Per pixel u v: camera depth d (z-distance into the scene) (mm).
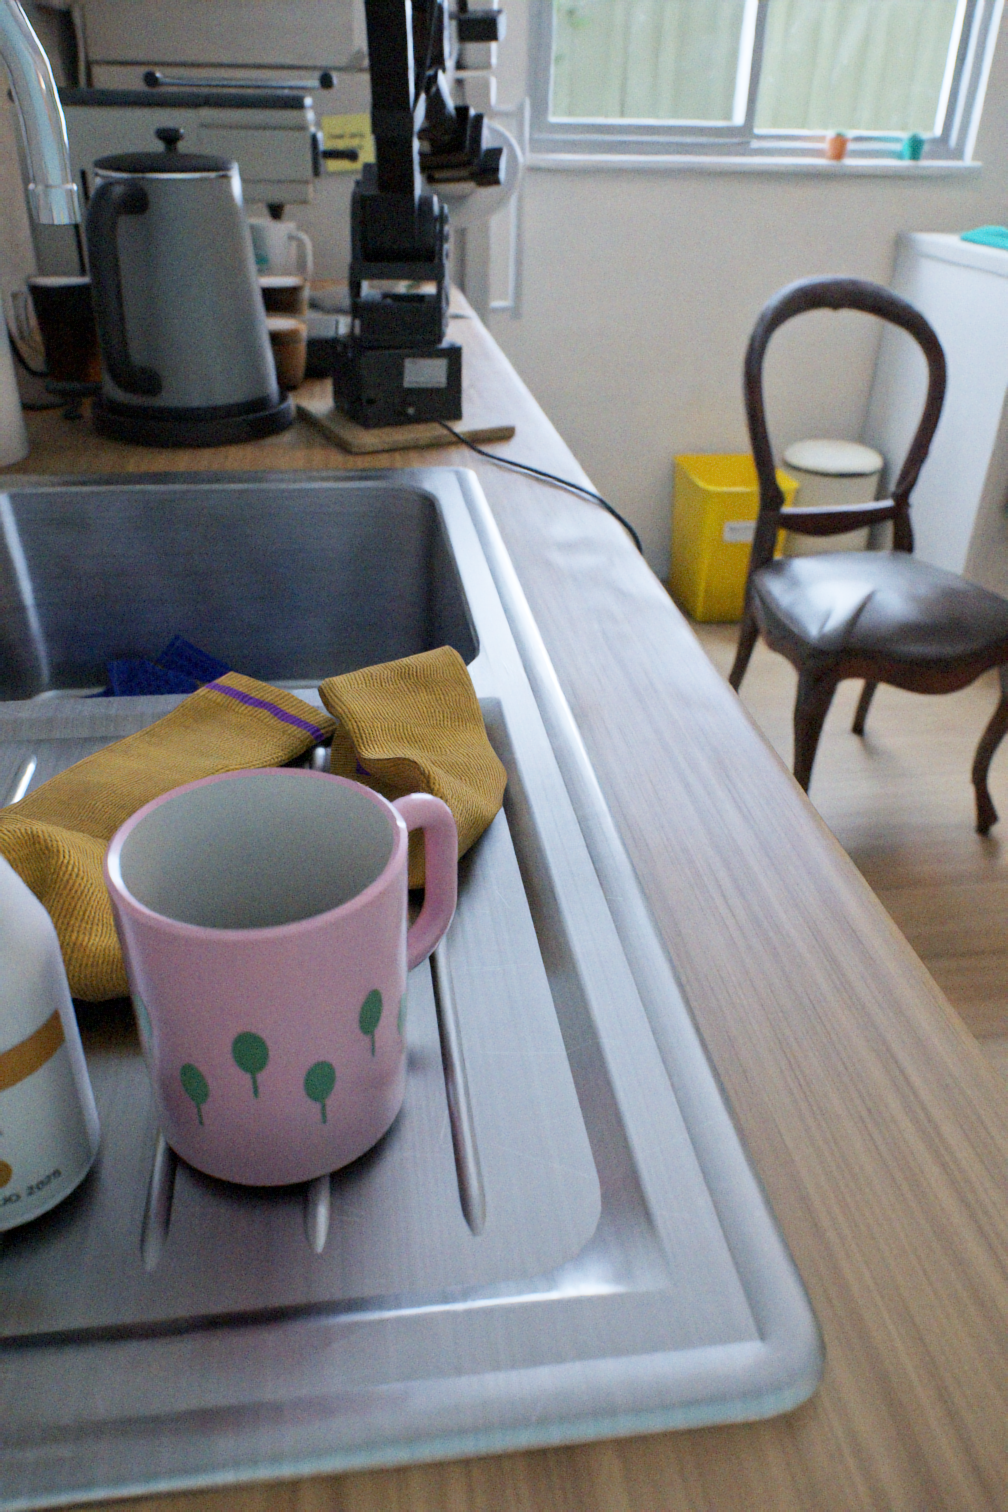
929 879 1994
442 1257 314
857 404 3037
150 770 502
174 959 284
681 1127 347
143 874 327
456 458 983
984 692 2634
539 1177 338
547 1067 376
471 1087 368
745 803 512
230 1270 309
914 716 2523
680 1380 277
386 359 997
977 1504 258
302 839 355
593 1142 348
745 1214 319
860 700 2397
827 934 433
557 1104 362
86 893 398
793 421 3037
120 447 990
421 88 935
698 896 452
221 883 356
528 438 1046
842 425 3061
